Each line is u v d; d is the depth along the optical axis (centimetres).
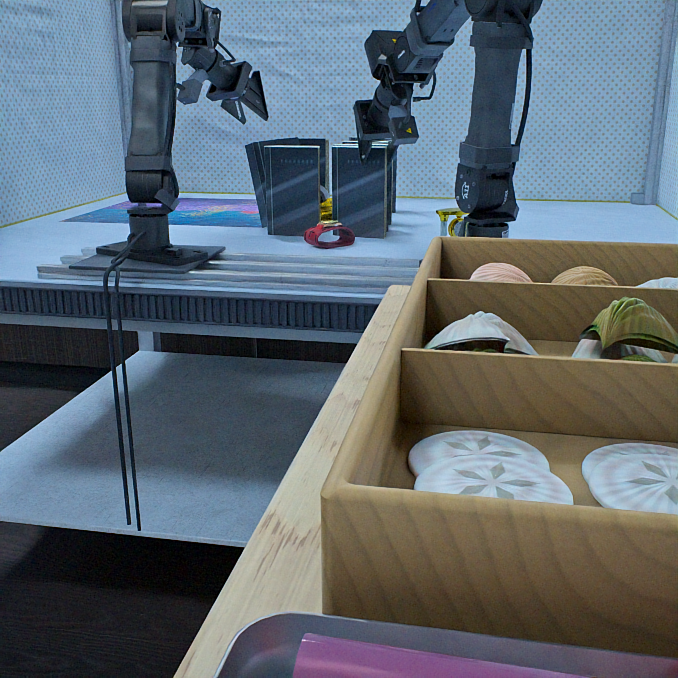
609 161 196.7
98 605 154.1
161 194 119.2
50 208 183.0
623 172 196.8
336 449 30.2
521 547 18.4
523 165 200.9
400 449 28.6
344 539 19.3
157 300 113.0
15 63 166.6
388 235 154.9
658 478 24.6
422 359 30.0
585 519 18.0
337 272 117.8
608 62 189.8
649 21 185.5
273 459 163.3
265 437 173.7
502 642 17.7
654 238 150.9
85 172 197.9
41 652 141.2
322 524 19.5
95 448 168.6
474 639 17.9
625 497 23.7
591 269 46.5
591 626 18.7
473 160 107.8
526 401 29.7
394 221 171.5
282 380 207.8
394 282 109.4
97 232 159.2
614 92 191.6
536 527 18.2
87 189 199.3
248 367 217.7
